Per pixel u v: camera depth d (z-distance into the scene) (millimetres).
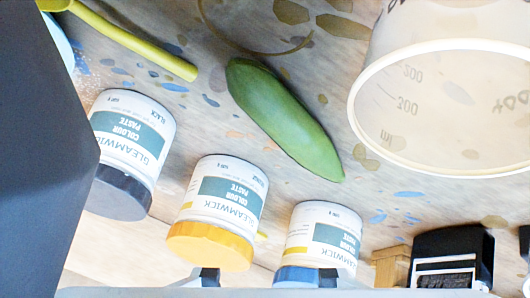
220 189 484
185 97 439
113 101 442
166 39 380
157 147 446
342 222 524
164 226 706
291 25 337
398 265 576
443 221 511
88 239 649
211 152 509
